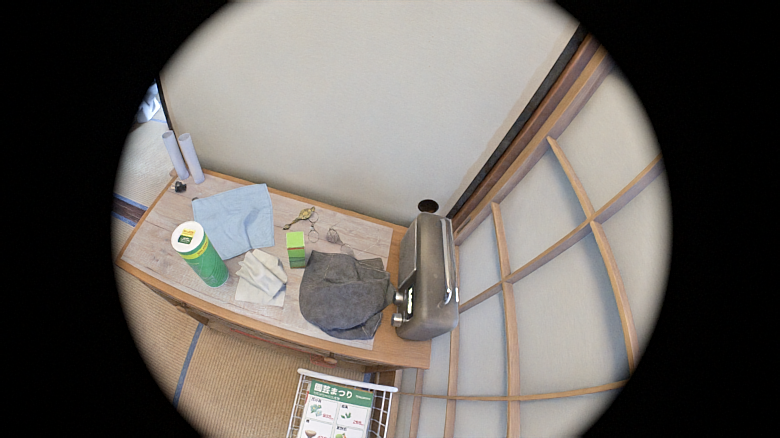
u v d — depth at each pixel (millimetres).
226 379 913
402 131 520
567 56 317
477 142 511
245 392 912
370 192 689
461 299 634
